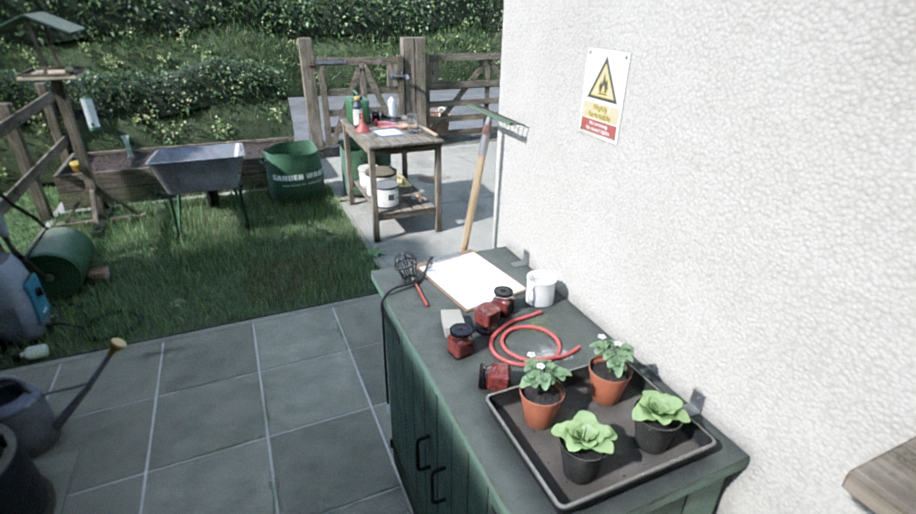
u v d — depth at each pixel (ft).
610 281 4.211
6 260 8.389
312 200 15.024
